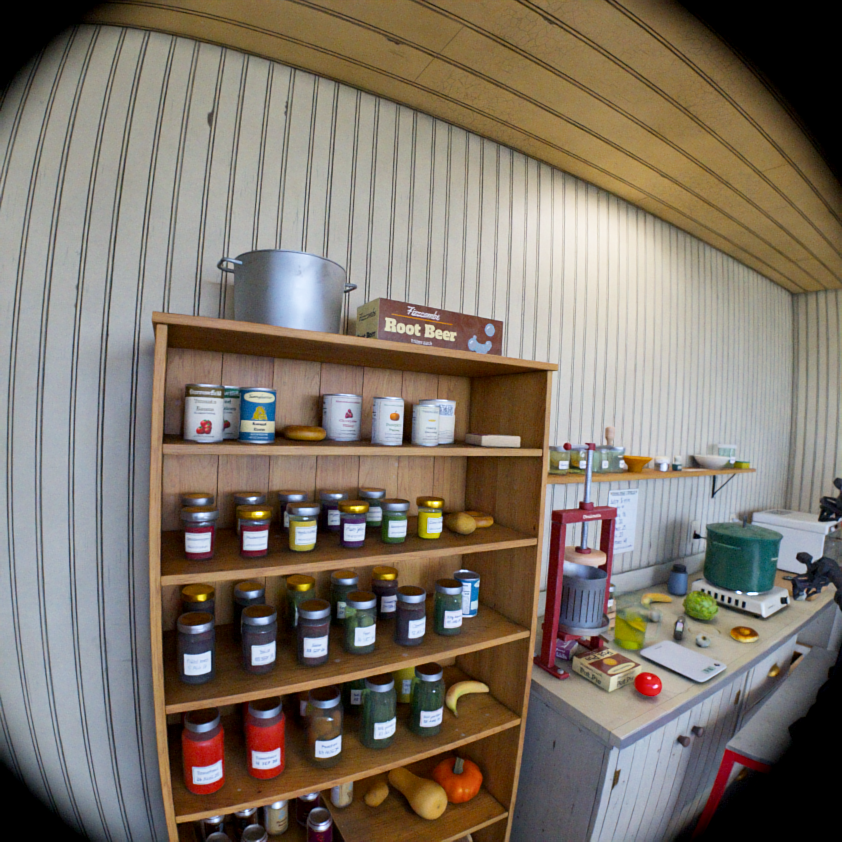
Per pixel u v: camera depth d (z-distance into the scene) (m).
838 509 1.365
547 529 1.688
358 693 1.193
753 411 2.464
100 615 1.025
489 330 1.238
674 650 1.352
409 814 1.194
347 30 1.036
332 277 0.967
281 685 0.890
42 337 0.952
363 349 0.966
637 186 1.704
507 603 1.281
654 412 1.976
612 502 1.857
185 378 1.083
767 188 1.548
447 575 1.460
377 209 1.320
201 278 1.107
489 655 1.339
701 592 1.659
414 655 1.044
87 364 0.999
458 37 1.045
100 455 1.020
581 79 1.153
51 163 0.932
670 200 1.779
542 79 1.174
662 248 1.984
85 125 0.959
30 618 0.951
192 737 0.871
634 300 1.886
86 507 1.008
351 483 1.293
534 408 1.218
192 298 1.100
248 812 1.041
